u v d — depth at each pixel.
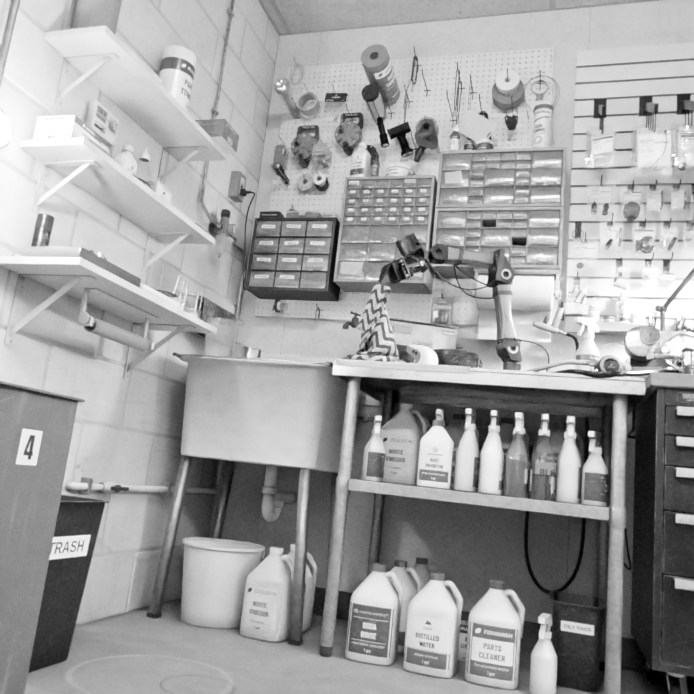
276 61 3.400
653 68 2.833
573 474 2.042
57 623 1.733
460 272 2.784
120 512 2.346
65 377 2.057
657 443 1.982
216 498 2.980
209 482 2.939
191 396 2.486
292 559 2.480
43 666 1.699
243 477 2.966
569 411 2.615
